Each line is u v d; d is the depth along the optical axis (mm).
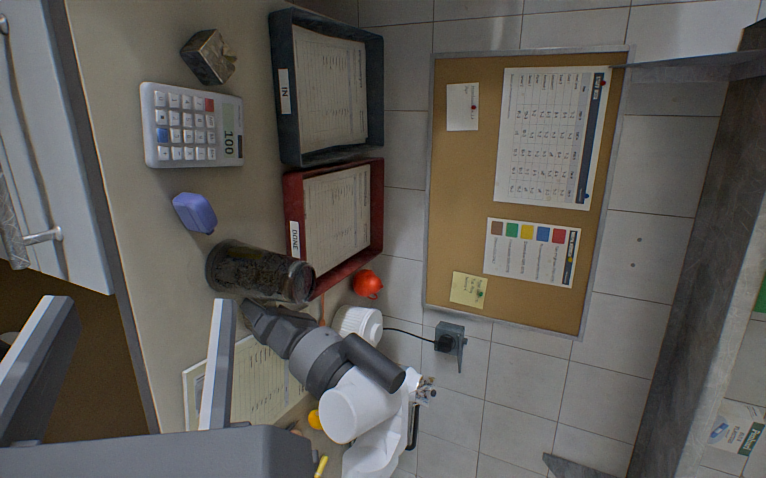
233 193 593
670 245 802
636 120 768
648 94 747
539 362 1001
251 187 626
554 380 997
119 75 421
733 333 571
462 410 1149
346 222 886
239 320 641
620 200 819
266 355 706
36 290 985
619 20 735
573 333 926
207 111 511
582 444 1013
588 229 847
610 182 800
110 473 90
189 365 559
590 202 830
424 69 920
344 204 867
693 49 700
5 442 101
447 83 890
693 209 767
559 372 985
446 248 1007
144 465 93
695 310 767
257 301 645
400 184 1031
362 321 889
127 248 455
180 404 553
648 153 774
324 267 826
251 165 619
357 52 843
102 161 417
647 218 806
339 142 827
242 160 575
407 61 932
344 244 891
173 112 468
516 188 887
